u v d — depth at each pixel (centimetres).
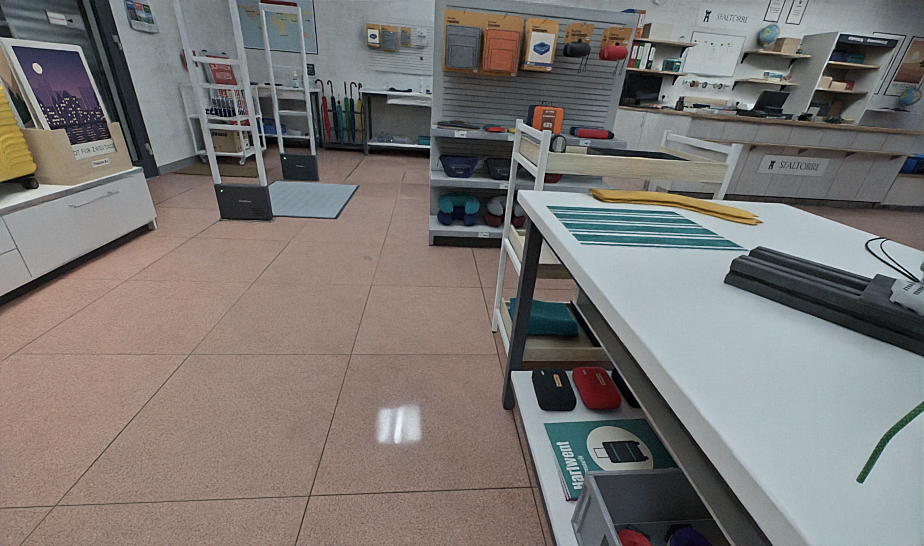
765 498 27.4
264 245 243.9
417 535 94.7
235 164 441.1
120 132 222.4
